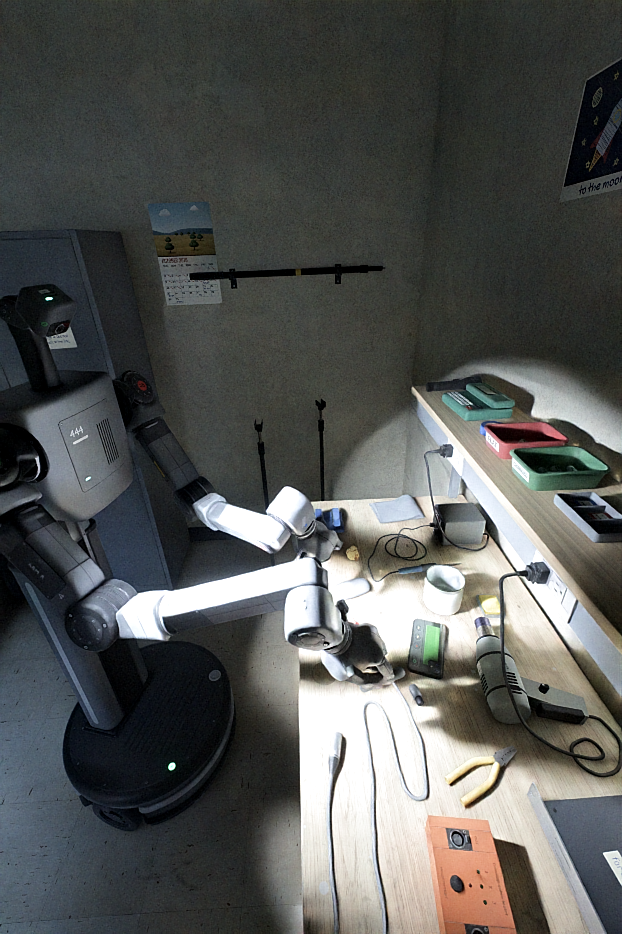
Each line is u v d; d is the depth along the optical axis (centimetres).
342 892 64.5
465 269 153.3
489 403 109.1
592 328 89.1
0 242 152.9
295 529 87.3
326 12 160.3
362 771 78.6
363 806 73.8
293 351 222.2
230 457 252.5
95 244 166.3
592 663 94.3
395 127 177.5
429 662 96.7
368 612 111.6
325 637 63.7
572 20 92.1
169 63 166.0
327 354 223.5
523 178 113.1
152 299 207.7
